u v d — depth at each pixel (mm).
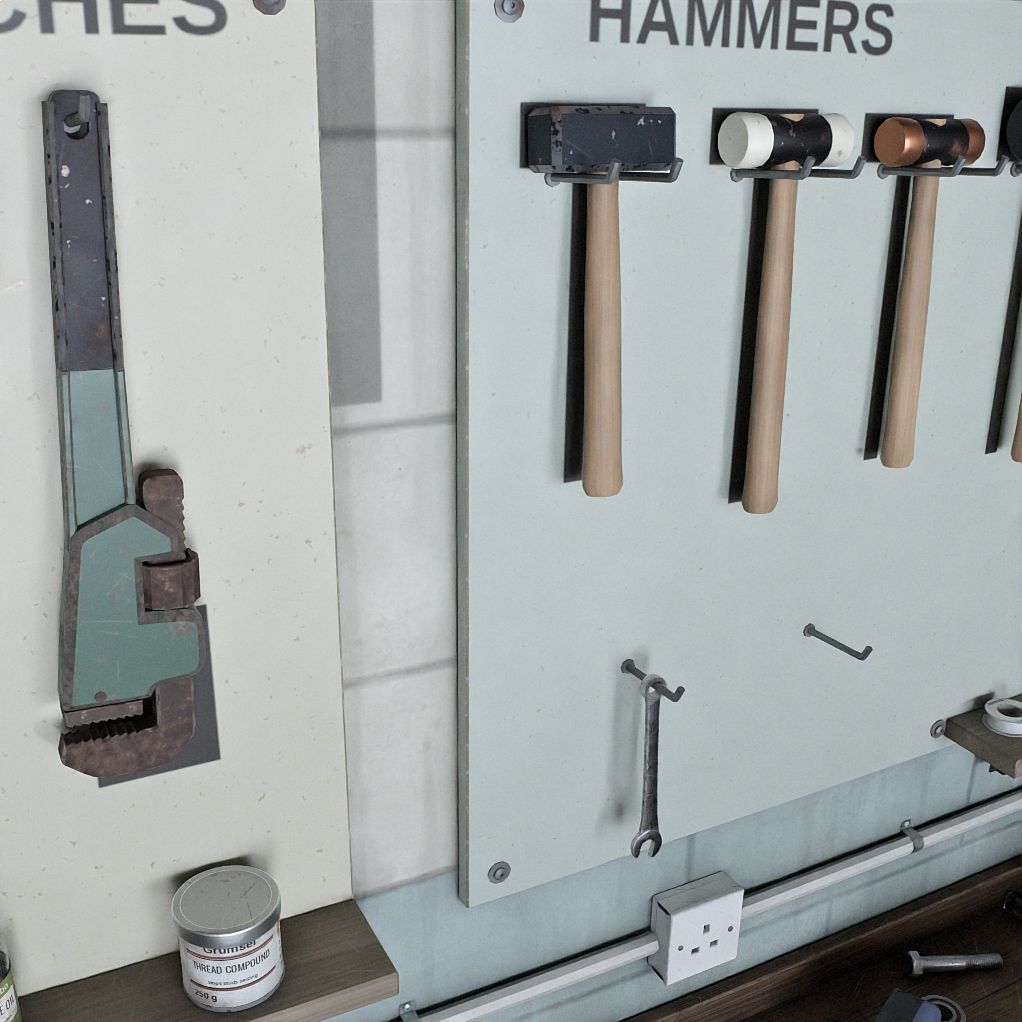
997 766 1147
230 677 801
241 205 702
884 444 986
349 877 904
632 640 962
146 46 648
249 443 753
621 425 831
